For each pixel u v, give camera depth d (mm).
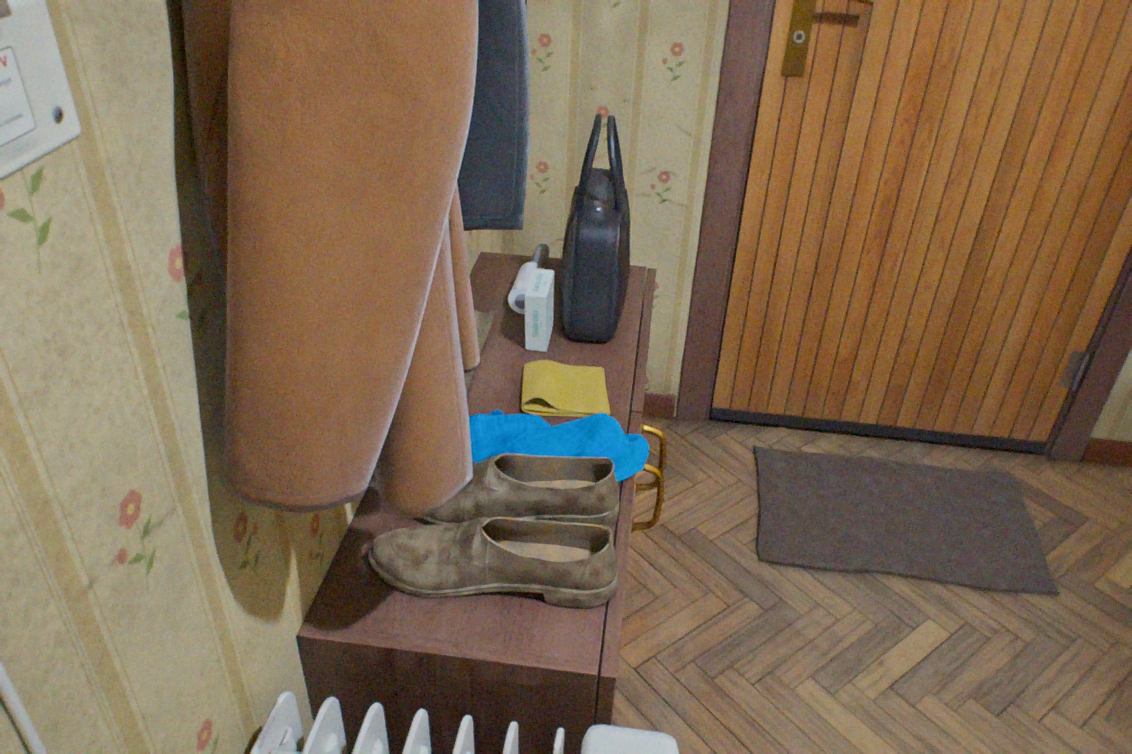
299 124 590
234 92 573
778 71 1744
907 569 1814
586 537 1024
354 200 634
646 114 1823
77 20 512
